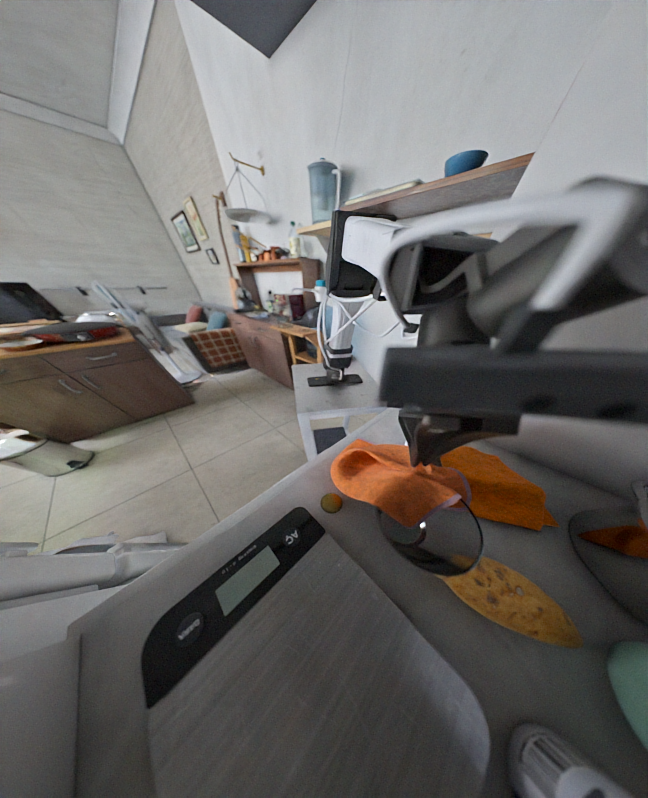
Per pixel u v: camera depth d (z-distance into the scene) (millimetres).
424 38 506
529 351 58
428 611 167
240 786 102
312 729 115
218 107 995
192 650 139
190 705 121
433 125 578
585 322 191
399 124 621
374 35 554
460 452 306
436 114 563
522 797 102
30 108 1515
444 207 633
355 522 229
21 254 1868
